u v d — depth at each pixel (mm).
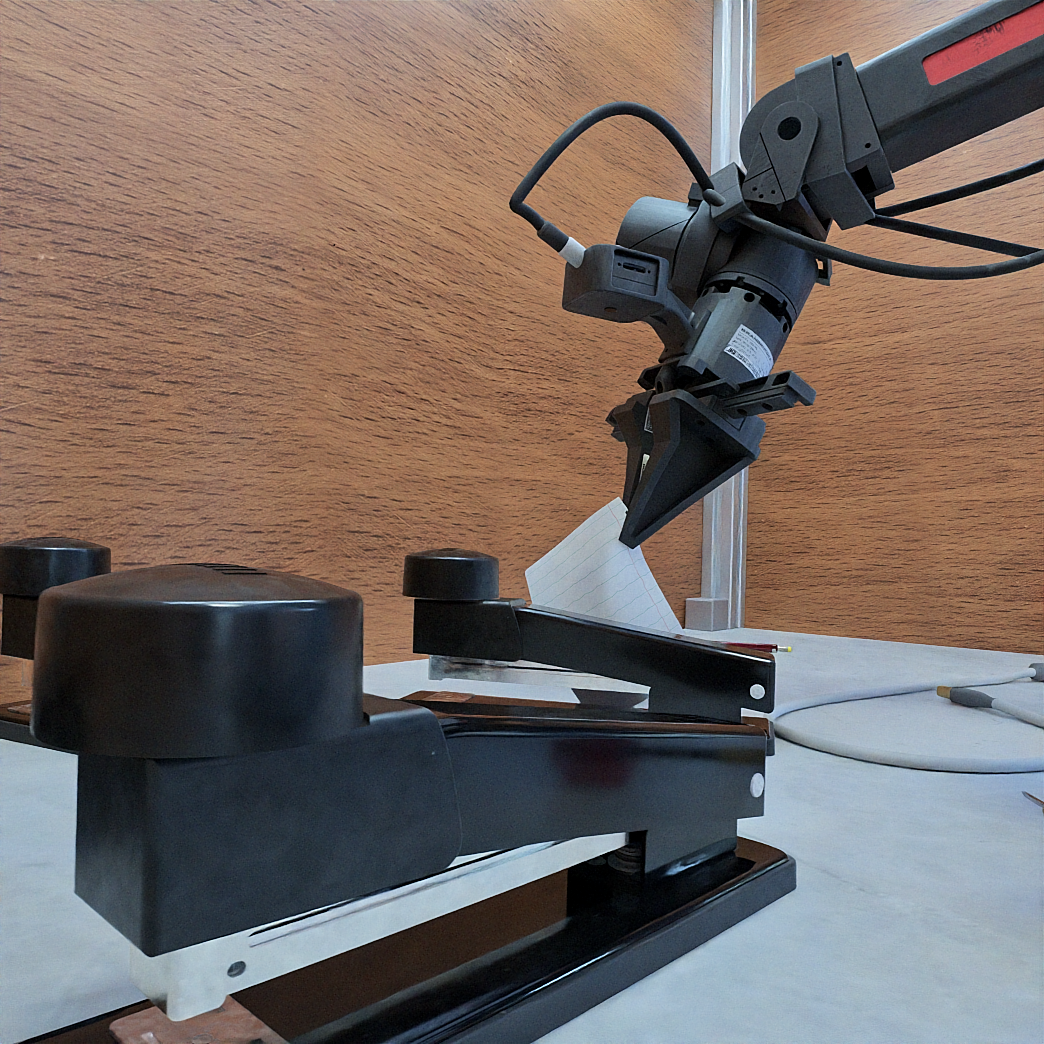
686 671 427
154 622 120
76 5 481
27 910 215
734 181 483
